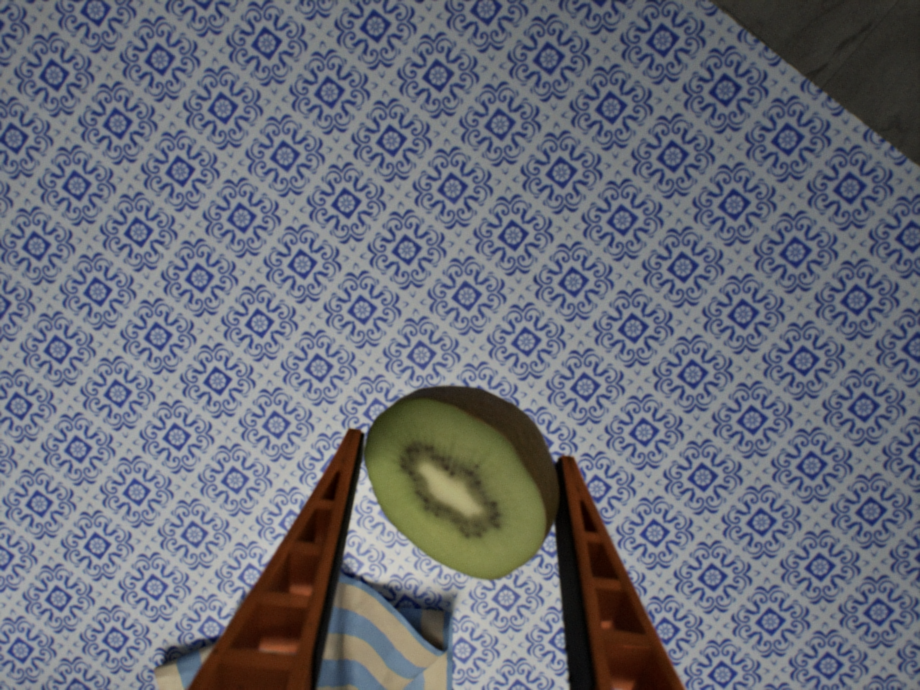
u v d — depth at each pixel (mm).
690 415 536
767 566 548
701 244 520
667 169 514
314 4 512
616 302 528
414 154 522
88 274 546
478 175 522
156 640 582
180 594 576
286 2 513
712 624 556
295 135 525
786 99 504
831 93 1356
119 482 567
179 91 525
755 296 523
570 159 517
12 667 592
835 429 532
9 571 581
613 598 171
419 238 530
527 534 189
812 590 549
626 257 524
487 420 186
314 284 538
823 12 1339
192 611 577
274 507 563
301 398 550
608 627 178
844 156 507
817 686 558
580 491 197
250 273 540
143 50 523
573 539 182
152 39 521
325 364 546
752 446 537
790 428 534
